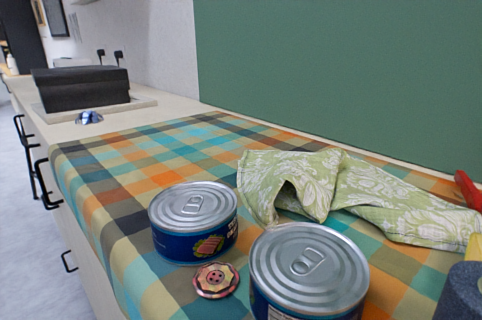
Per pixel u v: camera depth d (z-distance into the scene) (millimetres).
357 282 180
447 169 404
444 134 395
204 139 546
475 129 367
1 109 4488
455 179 381
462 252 257
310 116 561
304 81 550
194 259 239
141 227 291
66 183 408
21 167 2471
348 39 463
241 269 239
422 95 403
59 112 678
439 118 395
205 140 541
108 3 1247
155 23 974
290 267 192
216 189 293
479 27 339
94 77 699
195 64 854
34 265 1404
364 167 425
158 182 384
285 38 557
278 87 604
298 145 516
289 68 569
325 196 307
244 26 632
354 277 184
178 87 969
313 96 543
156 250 254
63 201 751
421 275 233
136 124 644
